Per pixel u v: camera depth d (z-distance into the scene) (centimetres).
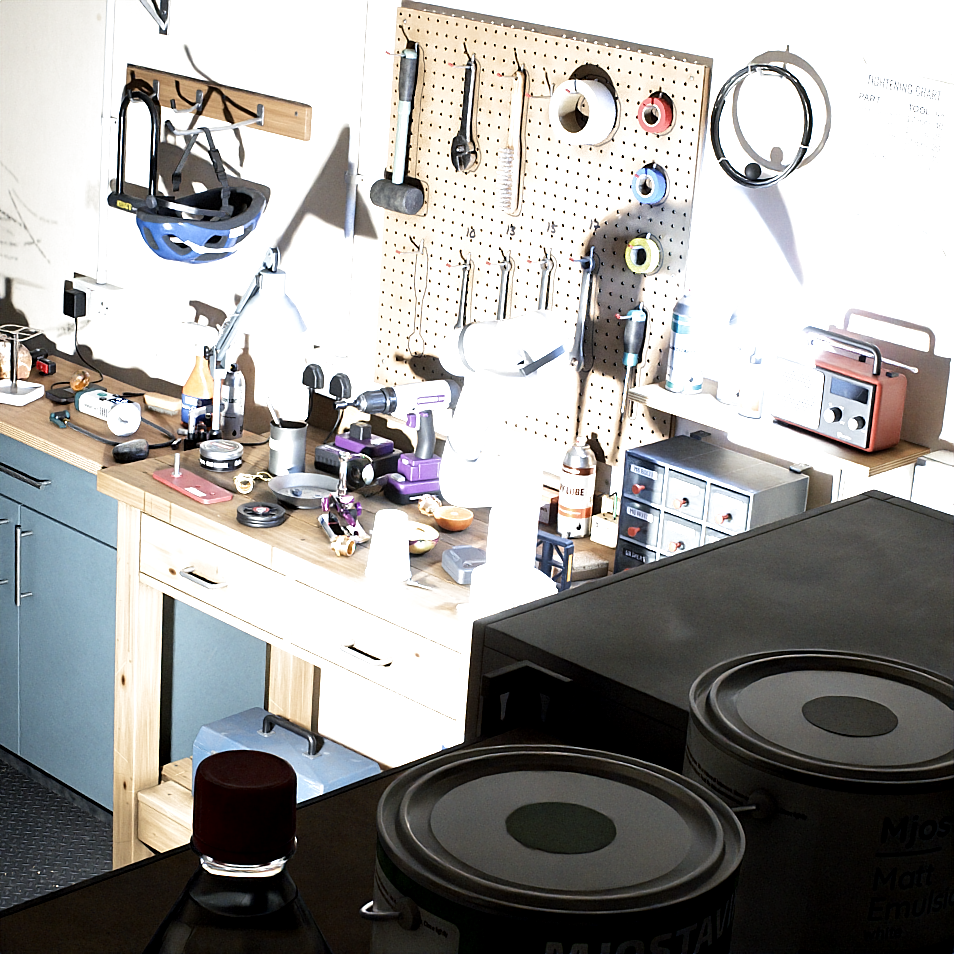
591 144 416.9
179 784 471.1
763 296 399.5
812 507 400.6
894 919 101.3
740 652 144.1
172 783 470.3
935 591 156.7
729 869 91.2
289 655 488.4
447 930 88.3
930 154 369.7
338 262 473.9
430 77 442.1
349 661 410.6
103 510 472.6
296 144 476.2
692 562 158.9
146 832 466.6
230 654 496.7
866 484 391.5
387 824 93.1
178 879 118.8
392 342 463.3
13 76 541.9
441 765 98.4
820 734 103.7
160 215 464.4
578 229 423.1
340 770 445.8
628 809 95.4
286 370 491.5
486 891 87.8
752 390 387.6
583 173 419.6
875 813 99.3
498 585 382.8
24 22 535.1
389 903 91.1
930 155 369.7
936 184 370.0
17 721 511.0
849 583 157.0
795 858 100.7
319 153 471.8
